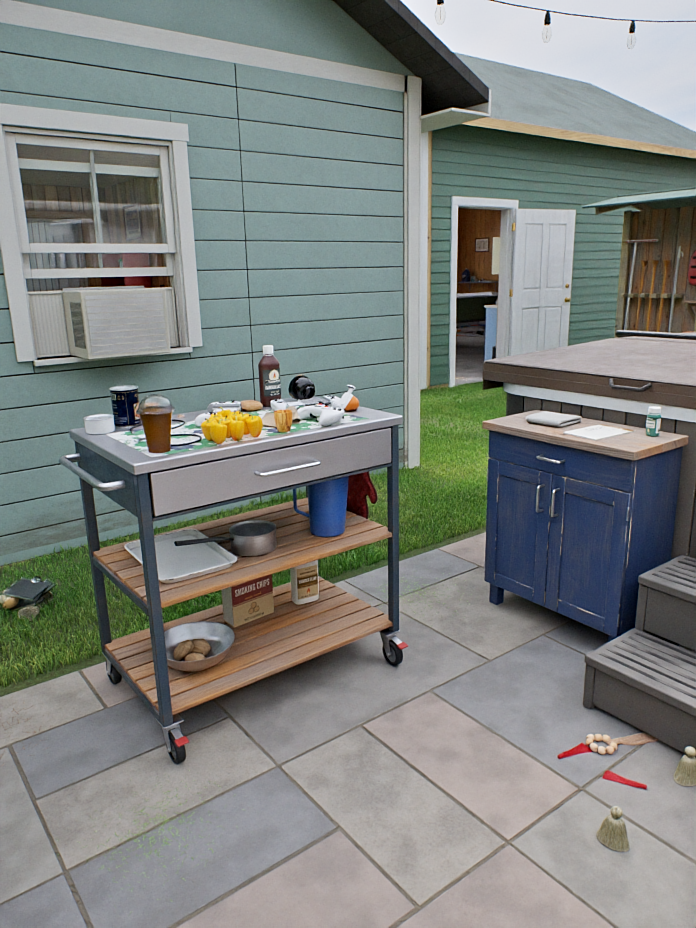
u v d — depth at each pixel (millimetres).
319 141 4017
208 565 2129
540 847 1697
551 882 1599
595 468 2385
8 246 3155
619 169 9403
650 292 7416
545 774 1939
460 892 1578
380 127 4250
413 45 4042
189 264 3681
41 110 3124
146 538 1828
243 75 3669
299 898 1572
